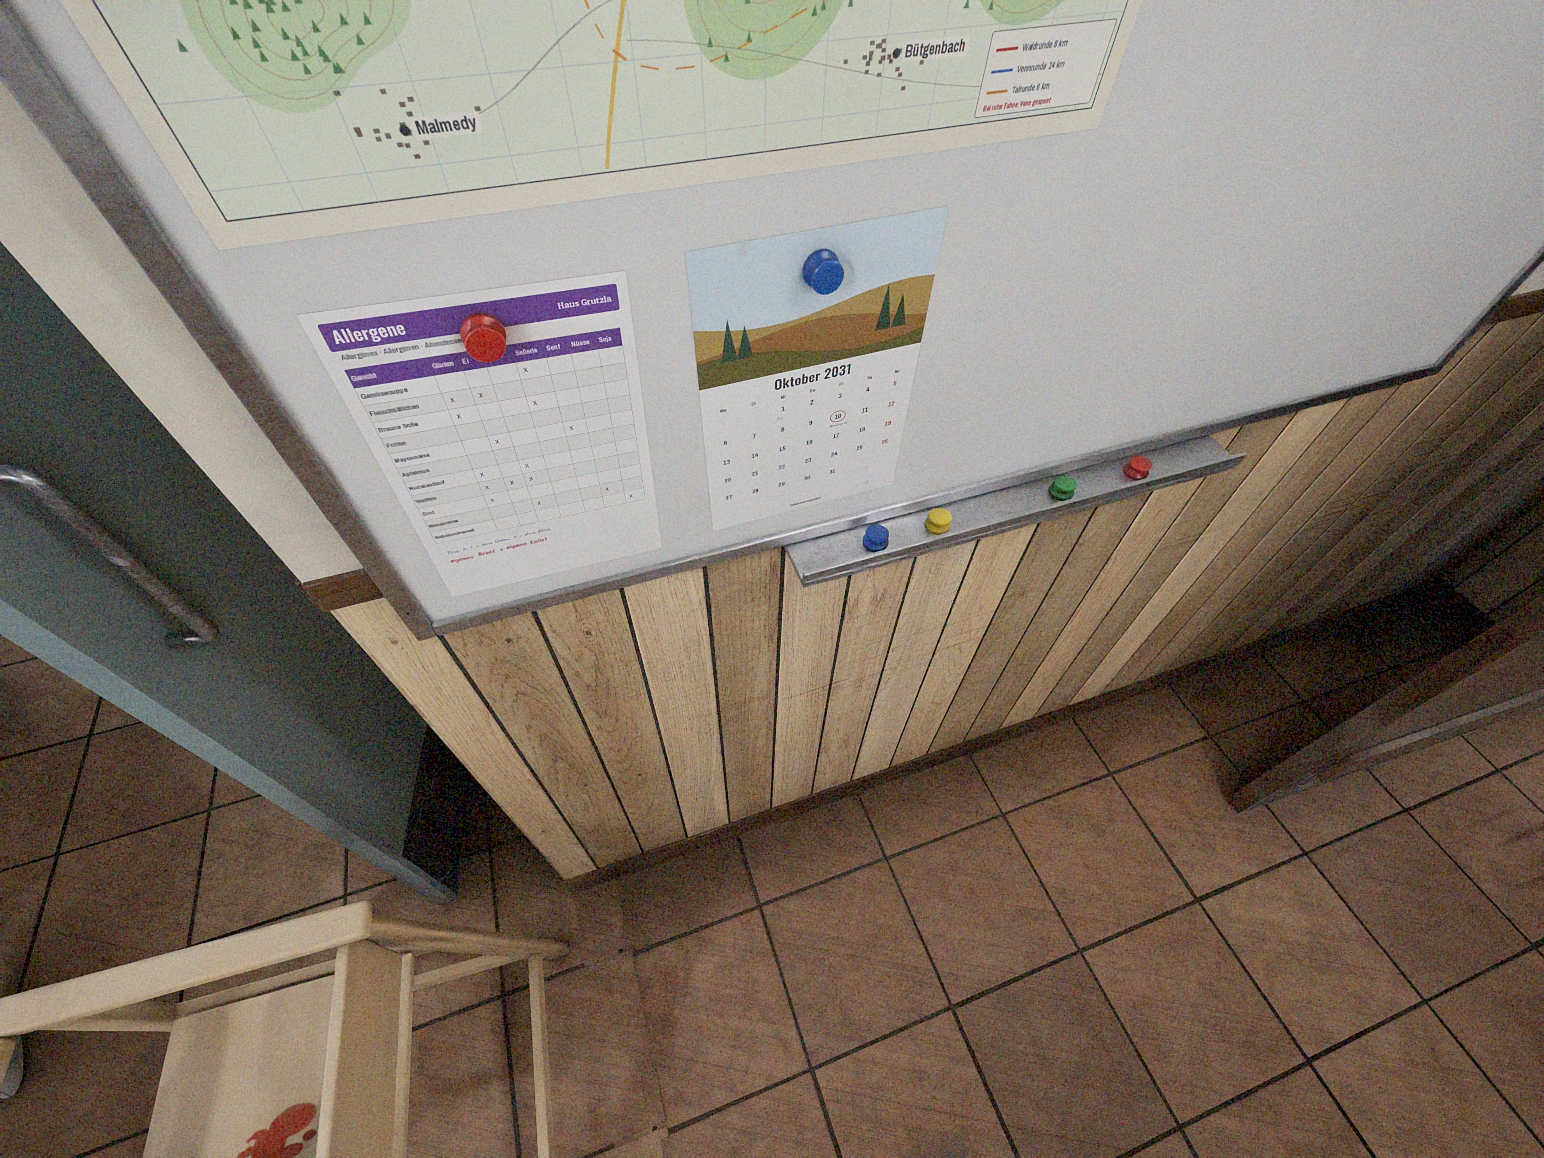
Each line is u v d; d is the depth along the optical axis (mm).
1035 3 434
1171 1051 1328
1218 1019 1360
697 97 411
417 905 1476
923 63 439
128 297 405
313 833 1567
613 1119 1256
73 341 683
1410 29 541
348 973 758
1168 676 1763
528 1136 1241
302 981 943
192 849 1544
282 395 463
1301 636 1905
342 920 766
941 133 477
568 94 388
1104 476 847
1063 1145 1240
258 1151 820
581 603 759
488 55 364
